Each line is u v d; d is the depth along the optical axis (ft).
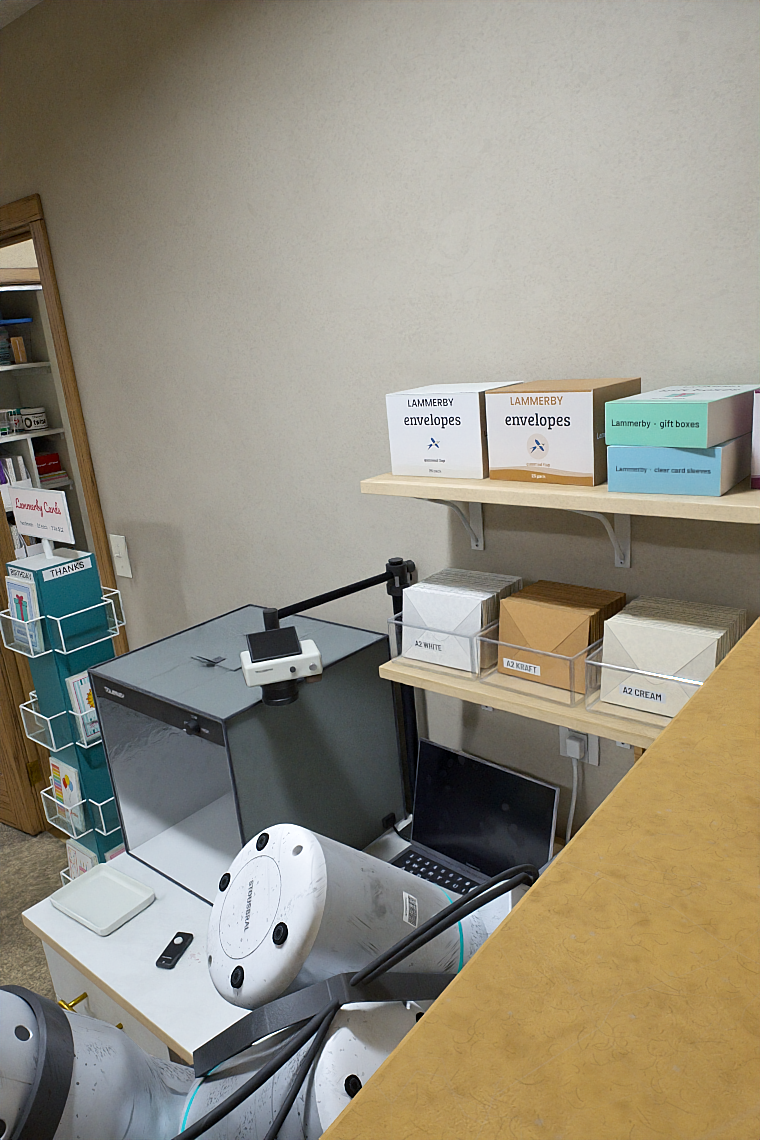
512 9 3.616
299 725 4.595
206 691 4.543
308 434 5.215
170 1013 4.081
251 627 5.470
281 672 4.032
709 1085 0.357
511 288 4.000
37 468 13.370
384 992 1.361
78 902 4.951
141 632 7.326
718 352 3.456
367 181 4.375
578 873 0.498
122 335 6.236
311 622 5.449
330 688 4.749
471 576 4.408
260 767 4.412
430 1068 0.379
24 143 6.369
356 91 4.262
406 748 5.151
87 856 6.243
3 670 9.661
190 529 6.371
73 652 5.829
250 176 4.916
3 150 6.590
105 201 5.908
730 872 0.486
